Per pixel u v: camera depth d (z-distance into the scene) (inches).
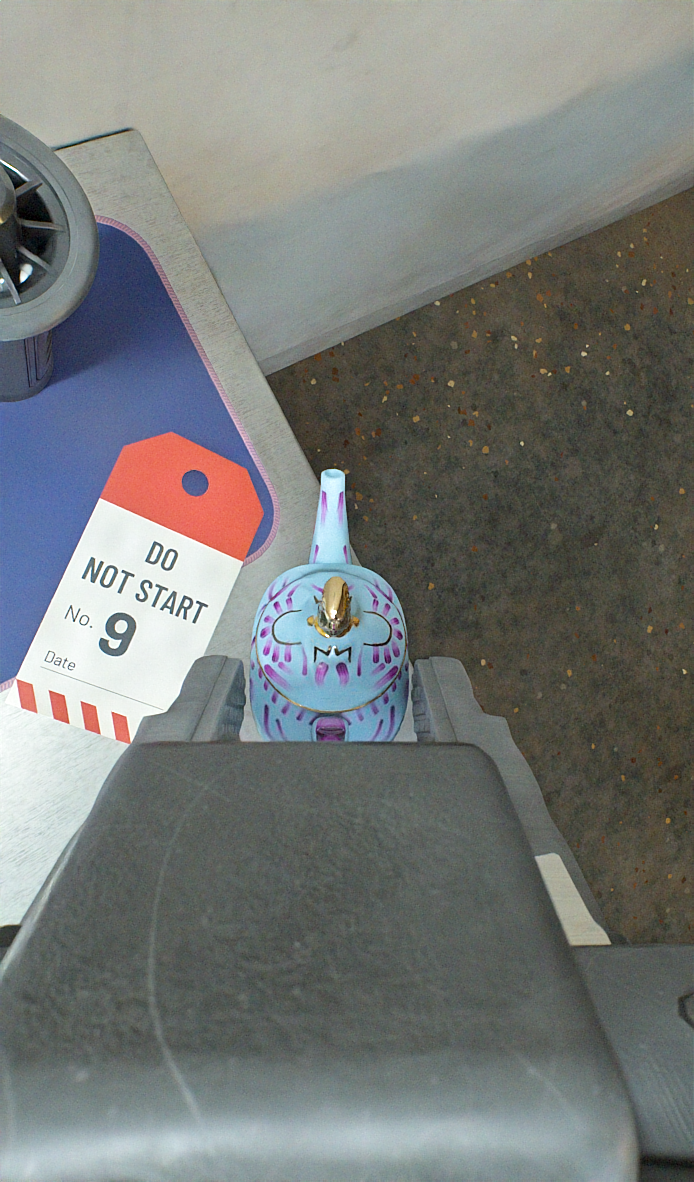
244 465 14.25
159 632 13.56
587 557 61.21
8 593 12.70
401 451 54.83
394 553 54.61
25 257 8.37
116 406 13.37
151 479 13.52
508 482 58.34
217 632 14.19
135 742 5.17
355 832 1.97
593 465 61.45
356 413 53.48
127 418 13.44
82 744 13.29
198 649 13.83
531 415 59.15
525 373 58.94
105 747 13.43
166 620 13.61
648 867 63.61
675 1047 2.36
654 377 63.91
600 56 22.72
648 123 34.01
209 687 6.12
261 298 30.34
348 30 14.32
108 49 11.67
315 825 2.00
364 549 53.70
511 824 2.05
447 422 56.29
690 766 65.41
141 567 13.45
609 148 34.74
